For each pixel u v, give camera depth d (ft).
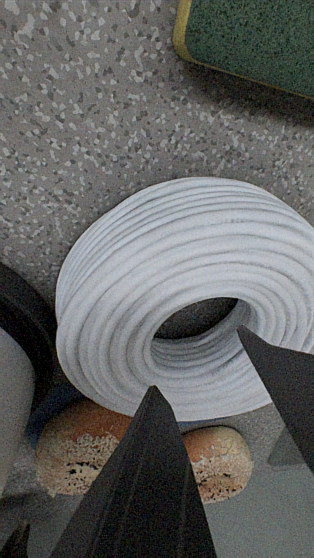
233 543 1.294
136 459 0.277
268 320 0.588
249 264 0.490
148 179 0.571
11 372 0.548
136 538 0.232
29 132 0.496
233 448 1.055
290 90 0.434
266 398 0.719
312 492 1.456
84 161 0.534
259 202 0.482
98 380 0.575
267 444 1.282
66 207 0.574
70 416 0.815
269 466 1.407
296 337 0.612
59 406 0.888
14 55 0.442
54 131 0.501
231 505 1.376
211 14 0.368
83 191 0.563
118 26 0.442
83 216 0.589
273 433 1.236
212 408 0.696
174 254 0.455
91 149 0.526
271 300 0.553
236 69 0.403
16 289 0.596
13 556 1.156
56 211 0.575
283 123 0.558
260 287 0.527
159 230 0.439
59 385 0.844
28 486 1.113
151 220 0.470
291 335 0.609
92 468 0.909
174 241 0.440
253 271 0.500
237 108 0.530
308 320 0.591
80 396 0.883
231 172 0.592
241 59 0.398
